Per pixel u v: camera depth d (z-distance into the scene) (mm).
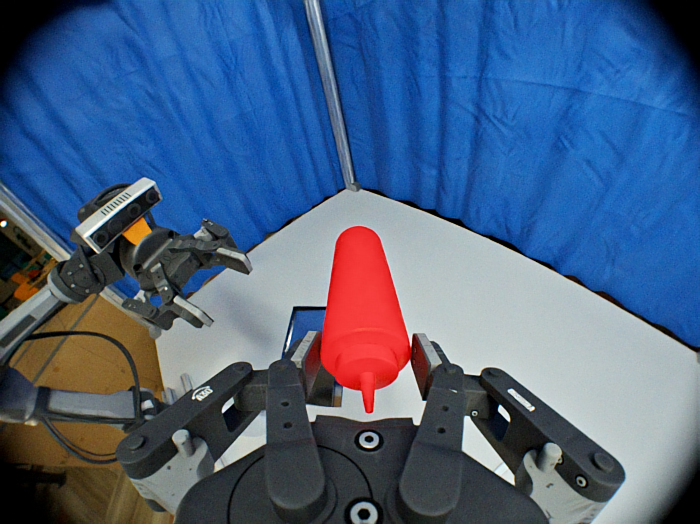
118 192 173
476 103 471
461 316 532
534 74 320
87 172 371
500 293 550
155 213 569
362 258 177
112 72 302
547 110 352
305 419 52
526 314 490
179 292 182
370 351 109
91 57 253
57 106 249
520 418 52
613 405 281
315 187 985
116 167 423
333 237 839
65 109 265
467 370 439
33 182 271
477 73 413
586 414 294
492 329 489
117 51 288
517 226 609
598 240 413
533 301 508
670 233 258
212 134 583
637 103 205
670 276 279
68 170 329
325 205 1013
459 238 721
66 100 259
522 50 299
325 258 768
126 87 346
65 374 477
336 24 539
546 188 459
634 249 335
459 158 621
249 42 485
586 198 390
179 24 346
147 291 174
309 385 100
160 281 161
